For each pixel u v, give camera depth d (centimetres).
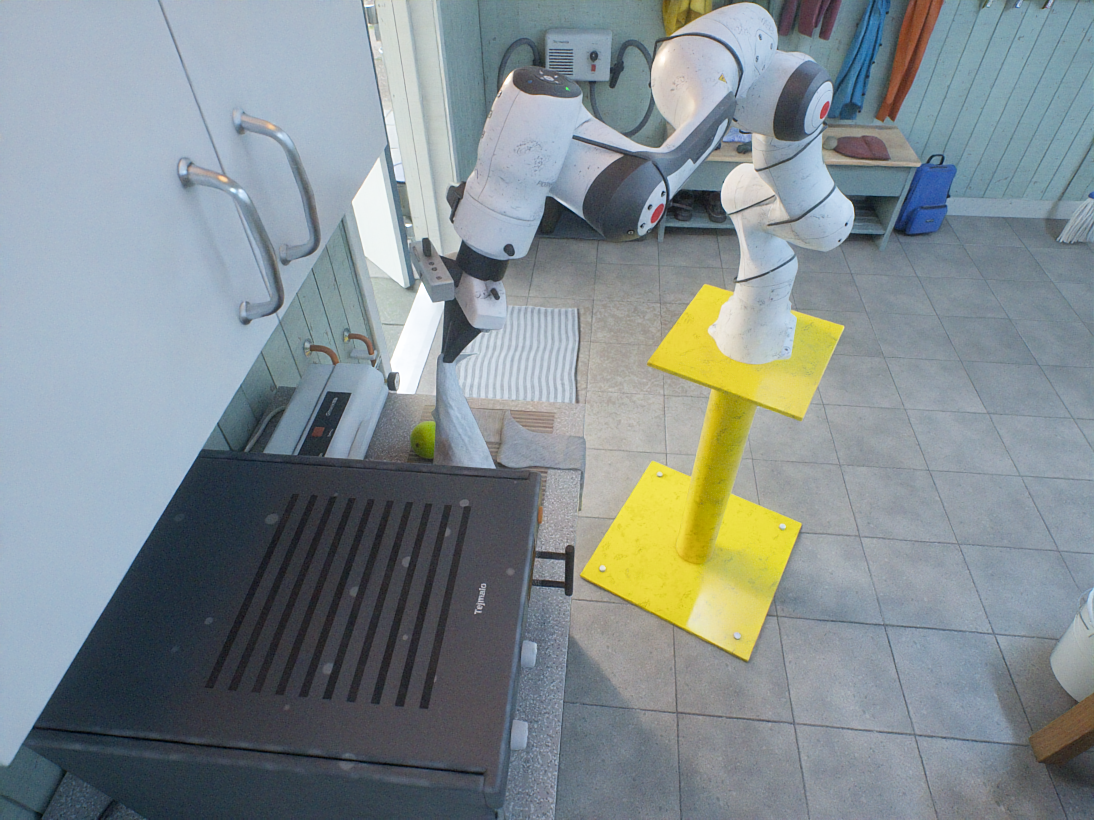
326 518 73.0
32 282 36.2
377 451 119.7
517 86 63.0
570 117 64.4
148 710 58.8
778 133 93.3
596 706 175.5
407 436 122.1
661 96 82.7
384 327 289.9
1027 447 236.2
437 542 70.6
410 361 272.9
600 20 301.7
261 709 58.7
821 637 187.9
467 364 270.9
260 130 55.0
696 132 73.6
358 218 311.3
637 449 238.2
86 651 62.7
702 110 75.5
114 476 43.3
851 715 172.9
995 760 164.9
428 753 56.0
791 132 92.0
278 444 112.3
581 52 302.1
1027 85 303.6
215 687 60.1
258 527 72.3
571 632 190.0
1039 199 340.2
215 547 70.6
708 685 178.9
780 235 123.5
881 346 276.0
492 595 66.2
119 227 42.4
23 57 34.9
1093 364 266.4
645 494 222.5
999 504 219.1
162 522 73.0
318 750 56.3
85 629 41.6
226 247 54.5
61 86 37.4
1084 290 301.3
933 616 191.8
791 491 224.1
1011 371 264.1
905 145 304.2
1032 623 189.9
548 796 80.3
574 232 342.5
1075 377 261.2
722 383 139.6
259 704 59.0
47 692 38.9
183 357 49.7
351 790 57.5
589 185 69.6
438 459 91.3
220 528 72.3
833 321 288.1
